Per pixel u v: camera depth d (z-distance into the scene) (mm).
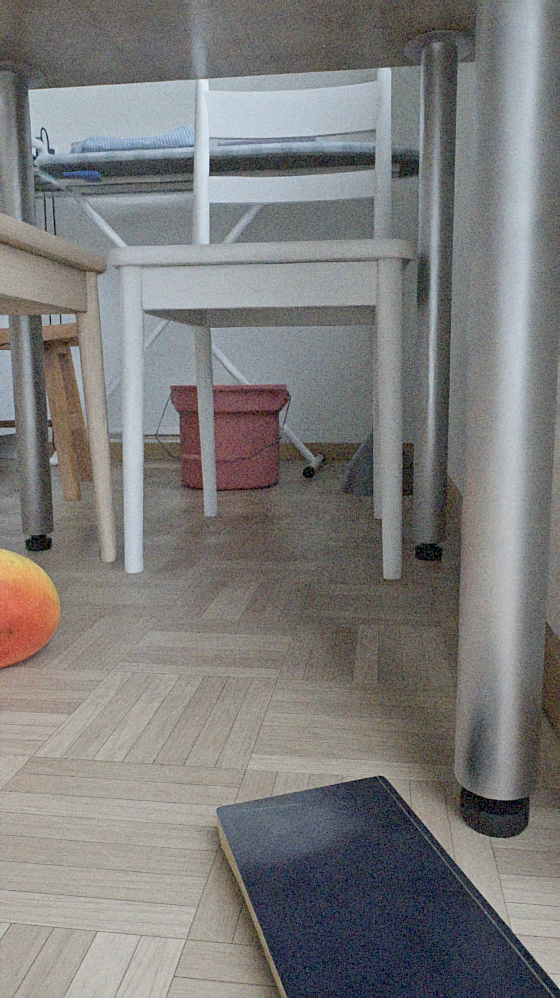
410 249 947
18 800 483
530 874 407
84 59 1044
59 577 1029
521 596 411
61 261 955
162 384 2504
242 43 998
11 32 962
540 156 375
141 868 415
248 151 1939
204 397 1407
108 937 364
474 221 399
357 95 1331
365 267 961
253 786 497
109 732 575
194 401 1783
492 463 404
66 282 975
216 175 2085
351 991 305
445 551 1164
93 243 2462
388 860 385
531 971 314
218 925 371
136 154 1974
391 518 993
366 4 897
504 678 418
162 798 484
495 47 376
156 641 774
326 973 314
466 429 420
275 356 2440
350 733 571
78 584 993
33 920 376
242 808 431
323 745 552
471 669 429
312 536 1282
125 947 357
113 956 352
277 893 362
